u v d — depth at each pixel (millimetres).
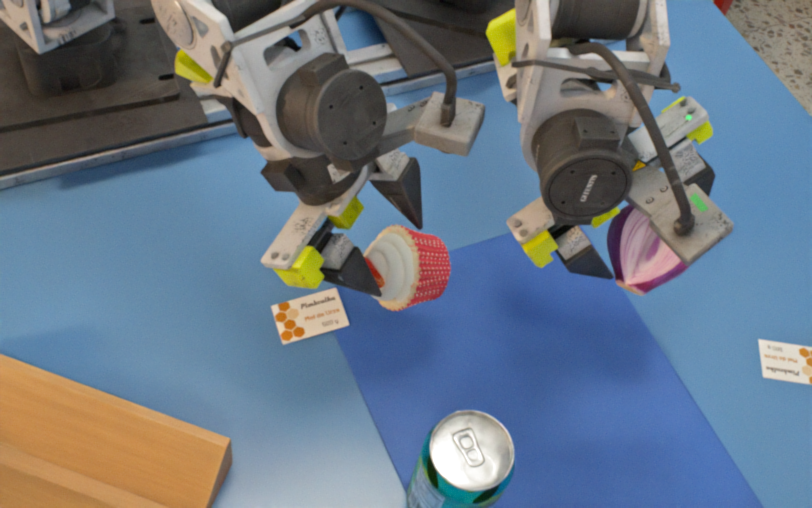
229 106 611
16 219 843
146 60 900
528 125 588
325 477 745
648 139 679
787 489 792
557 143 568
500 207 925
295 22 569
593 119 560
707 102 1051
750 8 2343
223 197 888
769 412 833
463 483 638
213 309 818
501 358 823
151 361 782
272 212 885
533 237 688
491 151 966
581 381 820
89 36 831
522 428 787
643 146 677
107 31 837
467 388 801
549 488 760
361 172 676
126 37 914
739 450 807
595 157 553
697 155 679
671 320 875
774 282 917
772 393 844
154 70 894
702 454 795
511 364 821
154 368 779
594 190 572
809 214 975
